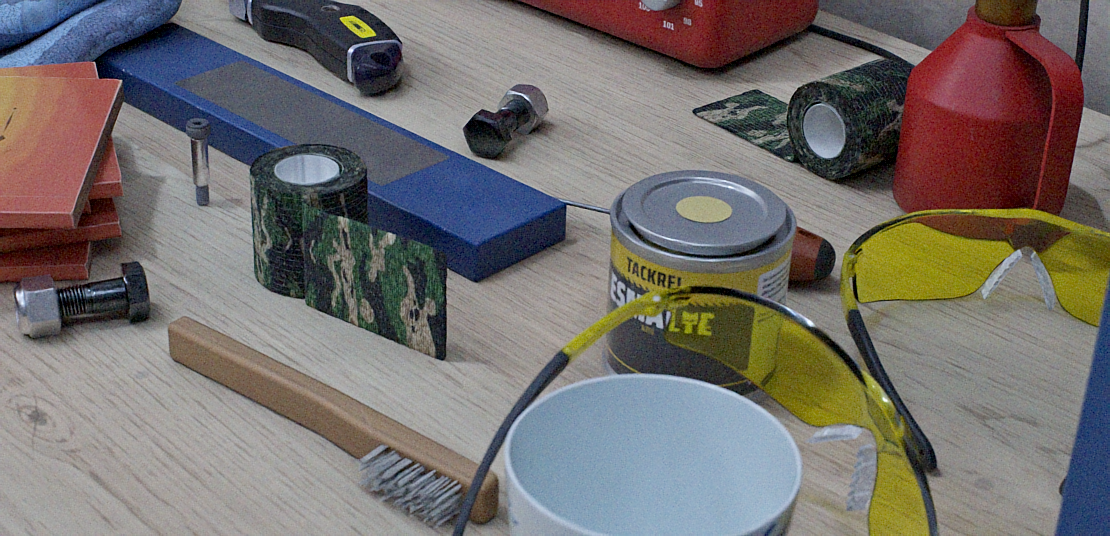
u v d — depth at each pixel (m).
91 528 0.641
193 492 0.661
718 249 0.691
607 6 1.036
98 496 0.657
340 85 0.987
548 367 0.607
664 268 0.691
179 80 0.935
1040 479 0.690
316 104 0.915
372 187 0.837
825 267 0.800
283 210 0.766
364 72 0.963
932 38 1.090
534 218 0.818
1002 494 0.681
